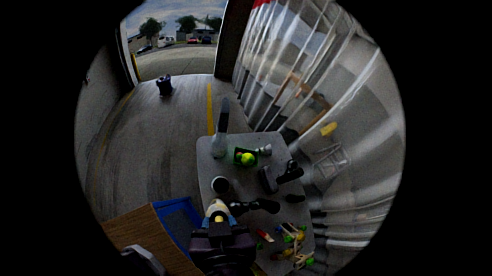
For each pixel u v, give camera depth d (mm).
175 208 593
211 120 1450
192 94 1701
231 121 1543
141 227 123
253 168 428
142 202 541
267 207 224
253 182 390
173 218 475
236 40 1535
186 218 528
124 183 520
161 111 1281
